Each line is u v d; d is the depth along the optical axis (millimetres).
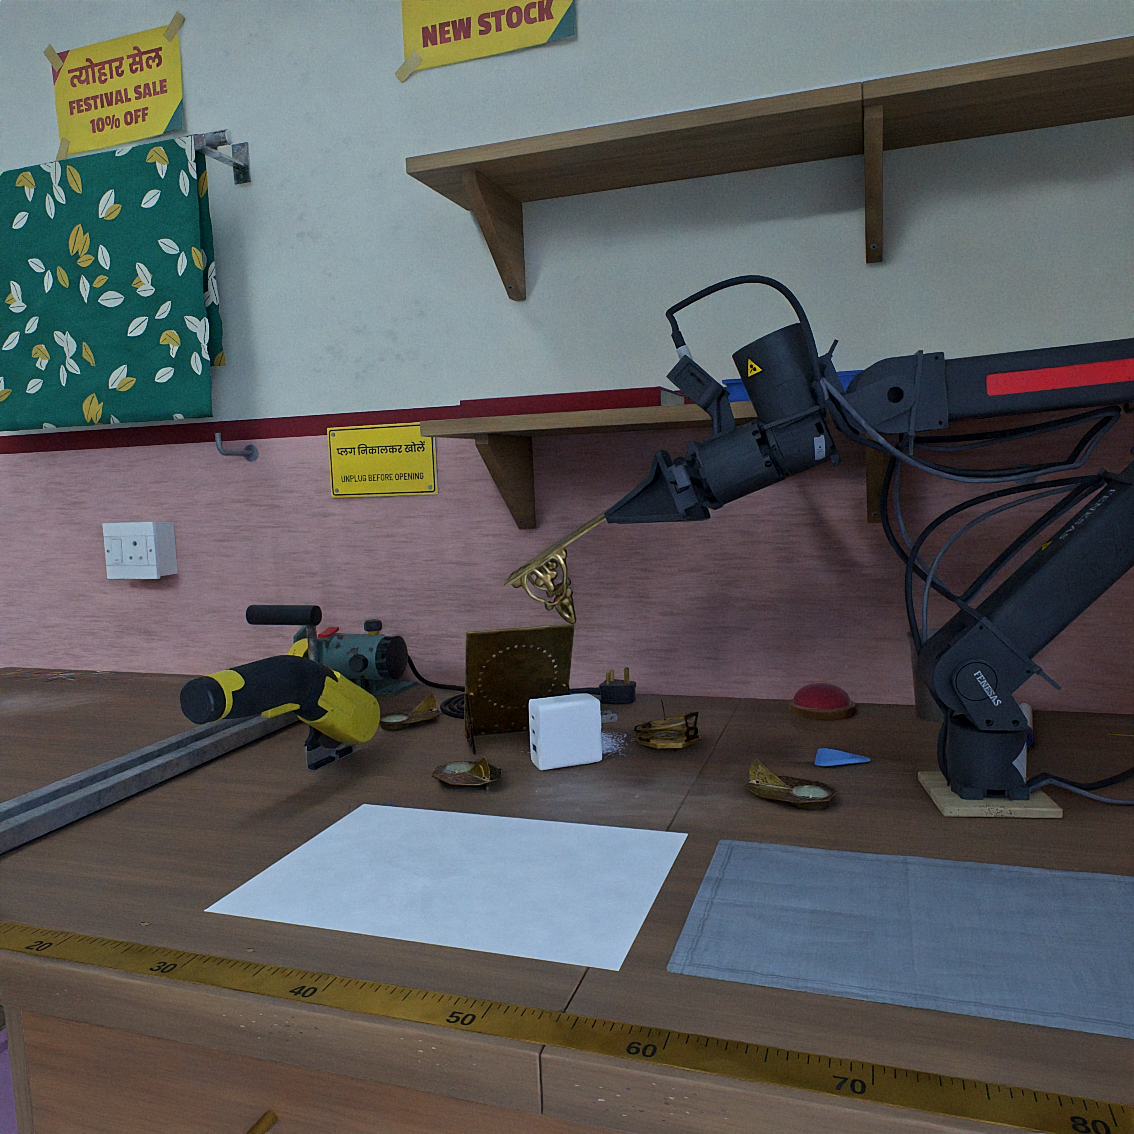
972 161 1018
